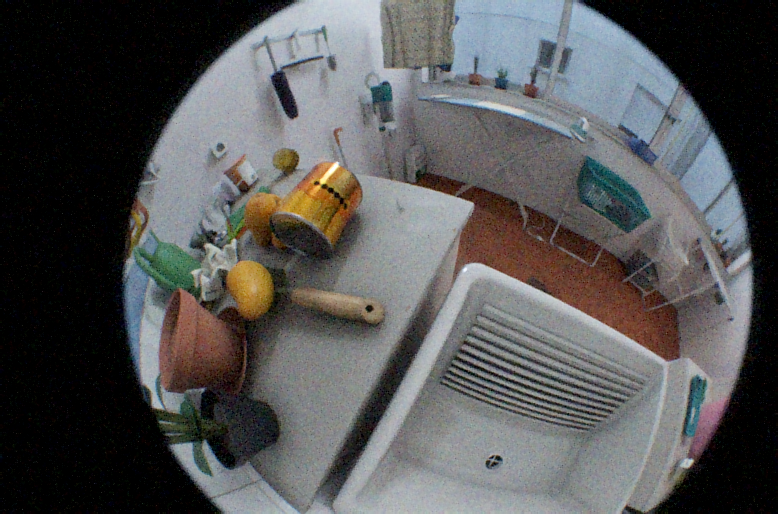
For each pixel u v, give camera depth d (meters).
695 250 0.543
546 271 1.267
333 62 0.375
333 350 0.179
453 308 0.245
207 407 0.060
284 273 0.207
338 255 0.235
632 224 0.759
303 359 0.171
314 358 0.173
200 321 0.090
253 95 0.206
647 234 0.941
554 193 1.321
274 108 0.341
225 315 0.169
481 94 0.870
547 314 0.252
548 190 1.332
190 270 0.164
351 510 0.102
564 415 0.295
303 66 0.279
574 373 0.267
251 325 0.182
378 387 0.243
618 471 0.121
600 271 1.283
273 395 0.144
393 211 0.272
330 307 0.173
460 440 0.347
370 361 0.176
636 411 0.192
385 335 0.189
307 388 0.156
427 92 0.984
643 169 0.608
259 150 0.415
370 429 0.320
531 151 0.911
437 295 0.391
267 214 0.196
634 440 0.144
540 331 0.260
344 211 0.205
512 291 0.261
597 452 0.220
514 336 0.278
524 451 0.320
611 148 0.690
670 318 1.023
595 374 0.250
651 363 0.188
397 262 0.230
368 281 0.217
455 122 1.176
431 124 1.269
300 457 0.112
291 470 0.099
